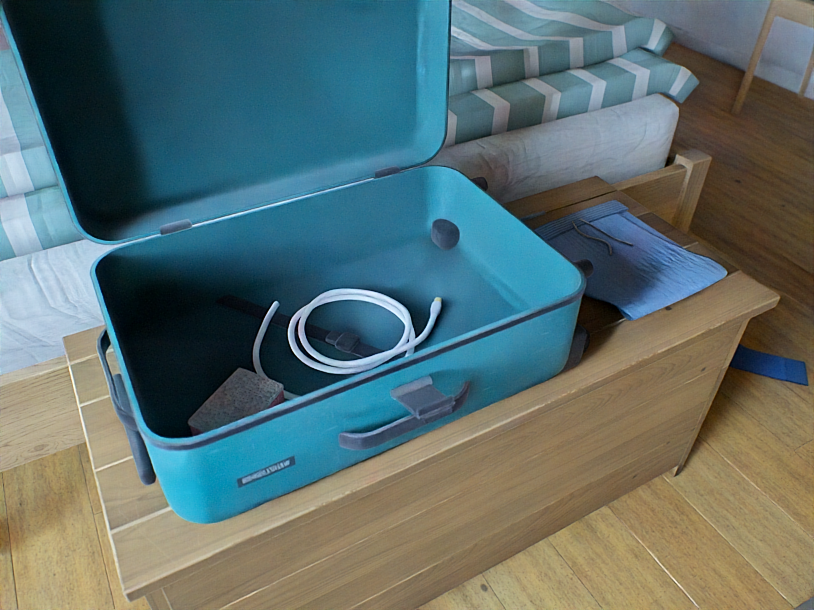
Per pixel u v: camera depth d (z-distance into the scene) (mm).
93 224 830
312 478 712
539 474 995
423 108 993
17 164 963
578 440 994
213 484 639
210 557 674
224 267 908
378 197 969
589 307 974
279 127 903
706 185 2166
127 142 816
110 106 784
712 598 1115
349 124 953
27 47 708
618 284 989
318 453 692
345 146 970
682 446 1225
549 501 1070
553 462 995
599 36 1407
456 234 1018
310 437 670
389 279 970
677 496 1267
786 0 2253
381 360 830
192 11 772
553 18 1559
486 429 800
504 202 1292
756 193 2132
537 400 836
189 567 667
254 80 852
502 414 818
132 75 778
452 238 1018
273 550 765
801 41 2696
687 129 2482
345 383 651
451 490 890
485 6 1667
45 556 1158
